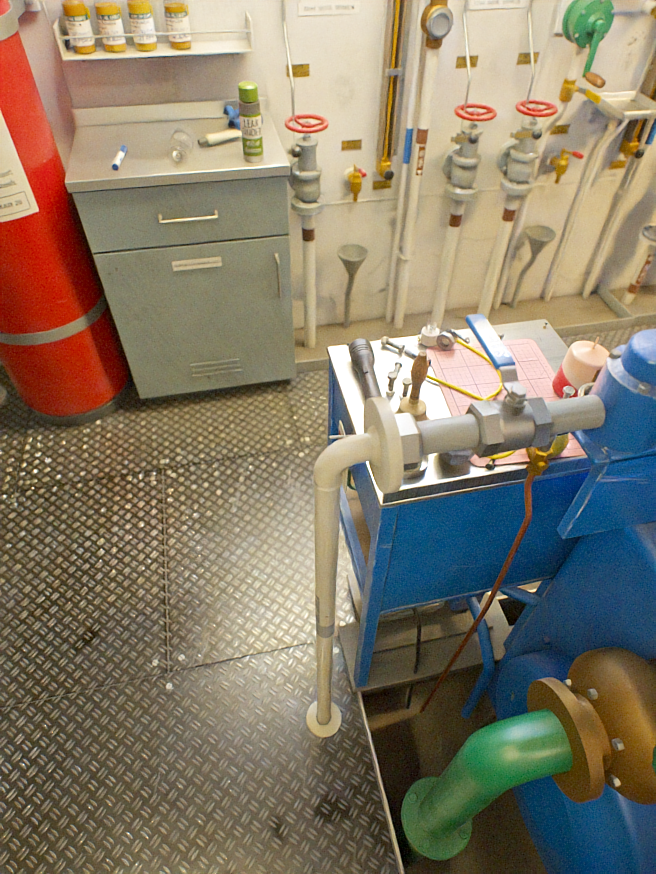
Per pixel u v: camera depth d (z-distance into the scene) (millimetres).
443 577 1093
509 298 2661
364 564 1217
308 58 1761
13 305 1689
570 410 683
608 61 1963
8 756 1375
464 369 1043
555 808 1046
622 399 664
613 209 2419
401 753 1930
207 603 1646
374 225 2231
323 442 2071
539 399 675
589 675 793
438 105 1949
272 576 1707
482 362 1057
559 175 2141
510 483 876
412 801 1166
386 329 2520
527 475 870
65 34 1590
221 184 1596
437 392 1005
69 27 1523
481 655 1525
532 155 1973
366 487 961
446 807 941
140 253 1694
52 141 1564
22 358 1843
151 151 1638
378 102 1889
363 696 2045
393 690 2068
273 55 1735
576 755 737
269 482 1944
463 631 1549
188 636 1580
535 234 2378
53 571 1708
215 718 1439
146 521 1832
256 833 1279
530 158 1969
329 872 1234
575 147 2172
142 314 1848
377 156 2004
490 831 1786
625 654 794
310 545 1781
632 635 911
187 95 1764
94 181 1513
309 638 1581
